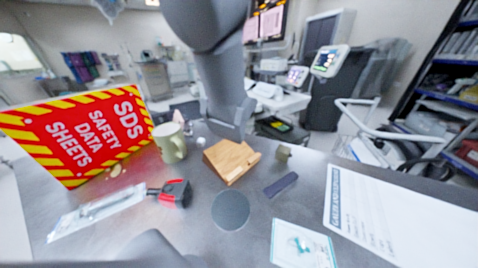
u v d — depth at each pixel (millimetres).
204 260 240
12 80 3328
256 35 2483
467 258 222
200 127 692
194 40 121
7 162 1665
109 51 5131
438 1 2130
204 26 106
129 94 488
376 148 756
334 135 1985
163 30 5616
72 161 382
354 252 238
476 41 1189
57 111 342
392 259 226
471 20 1203
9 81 3257
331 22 3172
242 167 410
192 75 6490
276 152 439
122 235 282
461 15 1248
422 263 220
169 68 4911
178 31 121
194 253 249
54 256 258
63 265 78
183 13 104
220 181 388
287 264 228
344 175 380
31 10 3999
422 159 482
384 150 728
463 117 1195
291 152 481
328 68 822
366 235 257
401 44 2693
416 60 2370
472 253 227
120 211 328
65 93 4392
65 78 4338
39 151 327
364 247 243
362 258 230
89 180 421
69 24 4429
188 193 350
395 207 298
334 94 1776
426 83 1637
